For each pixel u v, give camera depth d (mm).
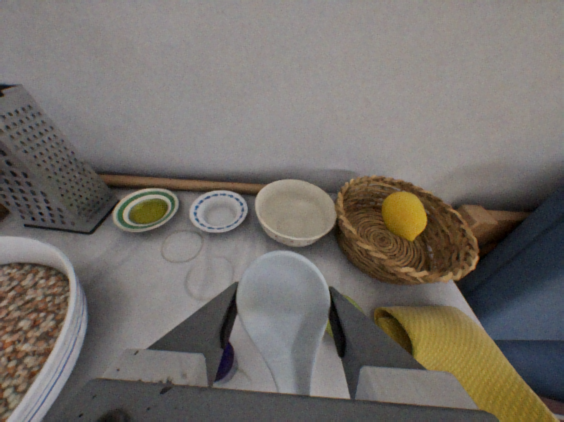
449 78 298
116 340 237
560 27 257
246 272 84
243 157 395
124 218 333
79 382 210
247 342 247
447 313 262
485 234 496
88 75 289
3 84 228
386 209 310
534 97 320
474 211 459
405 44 268
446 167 419
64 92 305
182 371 54
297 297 94
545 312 489
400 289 313
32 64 279
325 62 282
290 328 98
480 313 513
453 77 297
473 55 278
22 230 323
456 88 309
